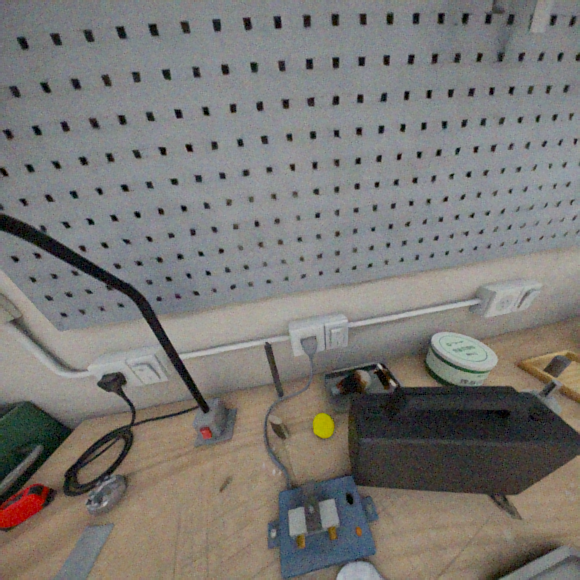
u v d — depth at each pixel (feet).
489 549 0.701
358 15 0.644
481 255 1.241
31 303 0.989
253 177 0.831
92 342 1.163
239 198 0.862
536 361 1.420
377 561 0.712
